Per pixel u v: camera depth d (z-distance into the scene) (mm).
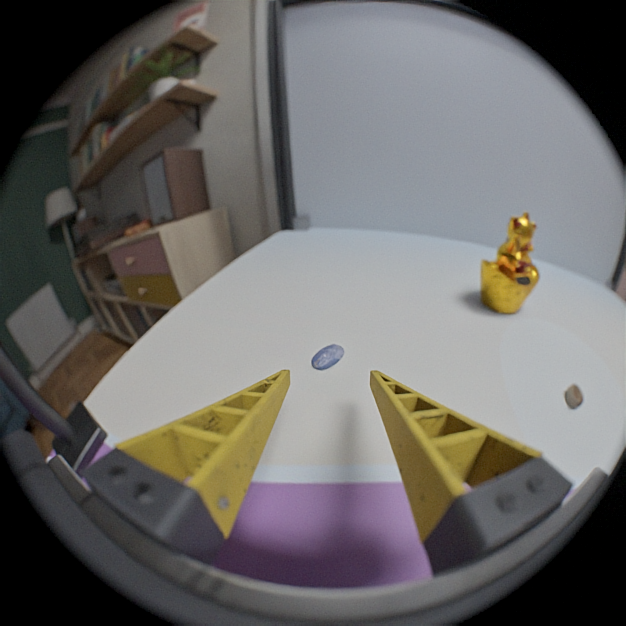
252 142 594
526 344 138
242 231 836
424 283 251
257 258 362
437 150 345
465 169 347
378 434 103
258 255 376
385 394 71
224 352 166
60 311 976
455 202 408
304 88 317
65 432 55
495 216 384
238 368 151
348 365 149
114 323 1054
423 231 481
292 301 228
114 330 1133
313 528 61
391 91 281
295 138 413
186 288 622
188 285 630
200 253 665
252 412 55
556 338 133
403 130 341
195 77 392
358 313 203
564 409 70
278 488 79
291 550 51
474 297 217
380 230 513
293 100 344
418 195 431
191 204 595
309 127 388
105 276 878
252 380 141
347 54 229
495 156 290
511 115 189
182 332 191
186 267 609
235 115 526
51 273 854
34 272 637
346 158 422
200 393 130
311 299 229
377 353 157
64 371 887
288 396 129
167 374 143
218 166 672
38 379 655
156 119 453
